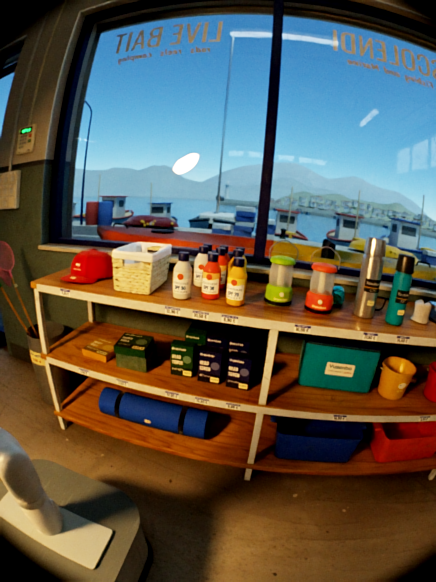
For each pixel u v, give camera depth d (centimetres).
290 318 93.2
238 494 104.7
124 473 107.4
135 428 122.2
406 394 106.3
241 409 100.9
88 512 59.6
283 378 118.3
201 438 118.8
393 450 102.9
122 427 121.2
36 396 142.4
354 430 115.7
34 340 126.7
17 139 132.9
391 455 104.0
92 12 110.4
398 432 124.9
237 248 118.3
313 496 103.3
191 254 143.6
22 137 129.3
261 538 82.7
